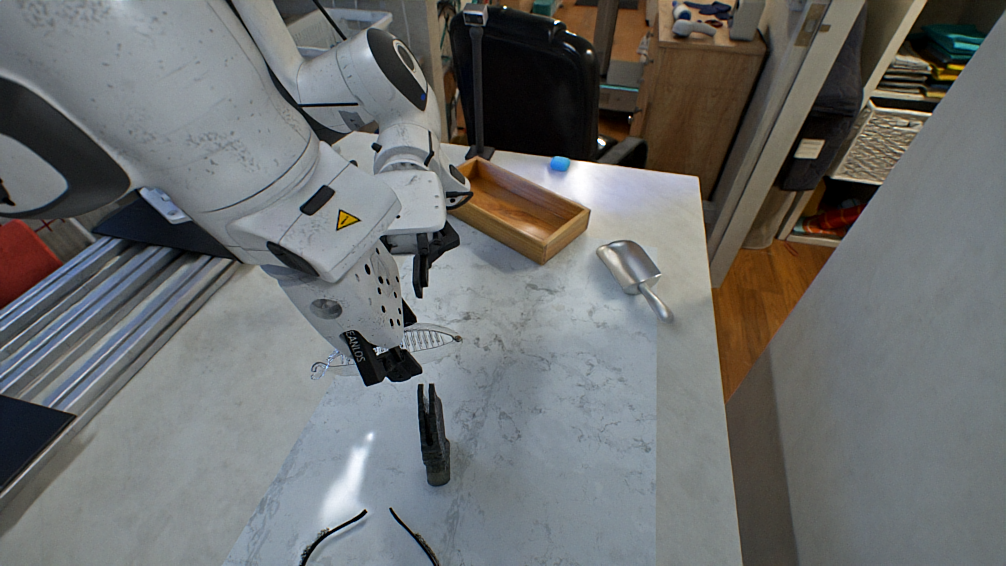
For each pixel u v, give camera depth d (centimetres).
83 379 60.2
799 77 137.5
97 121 19.7
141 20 17.7
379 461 56.4
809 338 82.2
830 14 125.2
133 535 50.2
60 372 64.6
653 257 84.4
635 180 103.3
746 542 84.2
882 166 186.3
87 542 49.6
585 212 85.4
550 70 121.0
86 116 19.6
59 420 54.8
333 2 170.9
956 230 52.1
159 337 67.7
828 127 169.9
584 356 68.1
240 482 54.4
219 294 76.3
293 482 54.4
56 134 19.7
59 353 64.0
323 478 54.8
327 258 23.5
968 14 177.1
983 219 48.5
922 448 47.8
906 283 58.5
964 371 45.2
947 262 52.1
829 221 214.7
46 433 53.6
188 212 24.5
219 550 49.2
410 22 184.6
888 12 165.7
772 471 81.8
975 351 44.6
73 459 56.1
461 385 64.3
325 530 49.1
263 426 59.5
